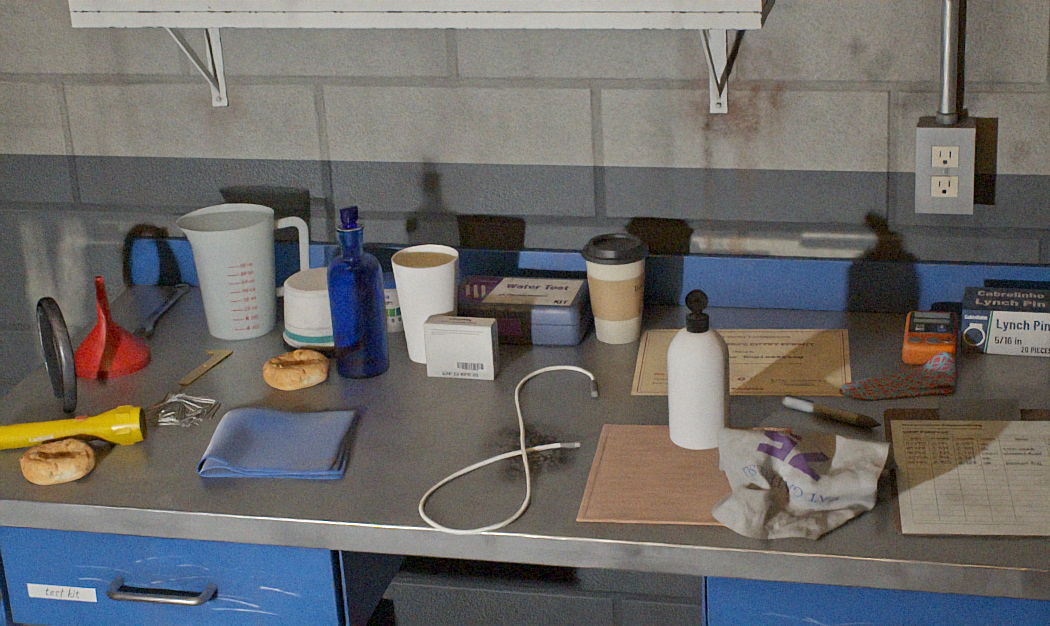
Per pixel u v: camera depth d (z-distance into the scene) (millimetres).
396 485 2262
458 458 2320
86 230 2941
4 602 2400
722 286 2709
